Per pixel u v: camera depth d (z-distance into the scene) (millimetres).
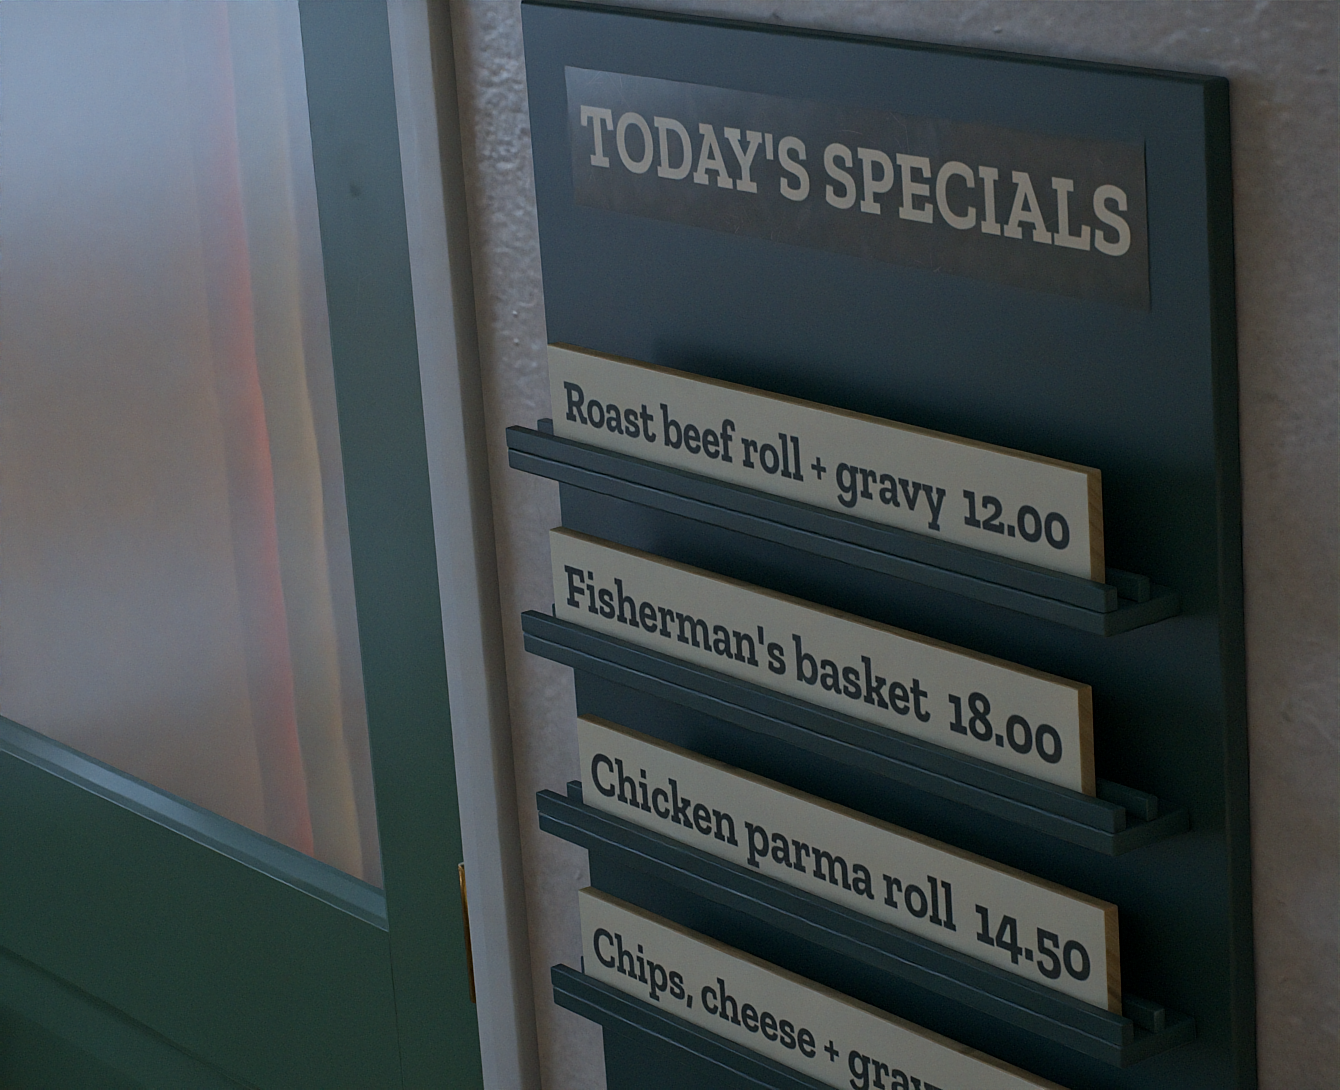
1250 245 1671
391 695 2361
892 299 1853
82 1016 2855
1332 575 1676
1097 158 1713
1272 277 1664
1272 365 1677
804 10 1883
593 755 2088
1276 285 1664
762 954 2068
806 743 1909
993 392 1807
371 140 2236
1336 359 1645
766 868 1979
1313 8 1609
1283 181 1646
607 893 2123
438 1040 2411
